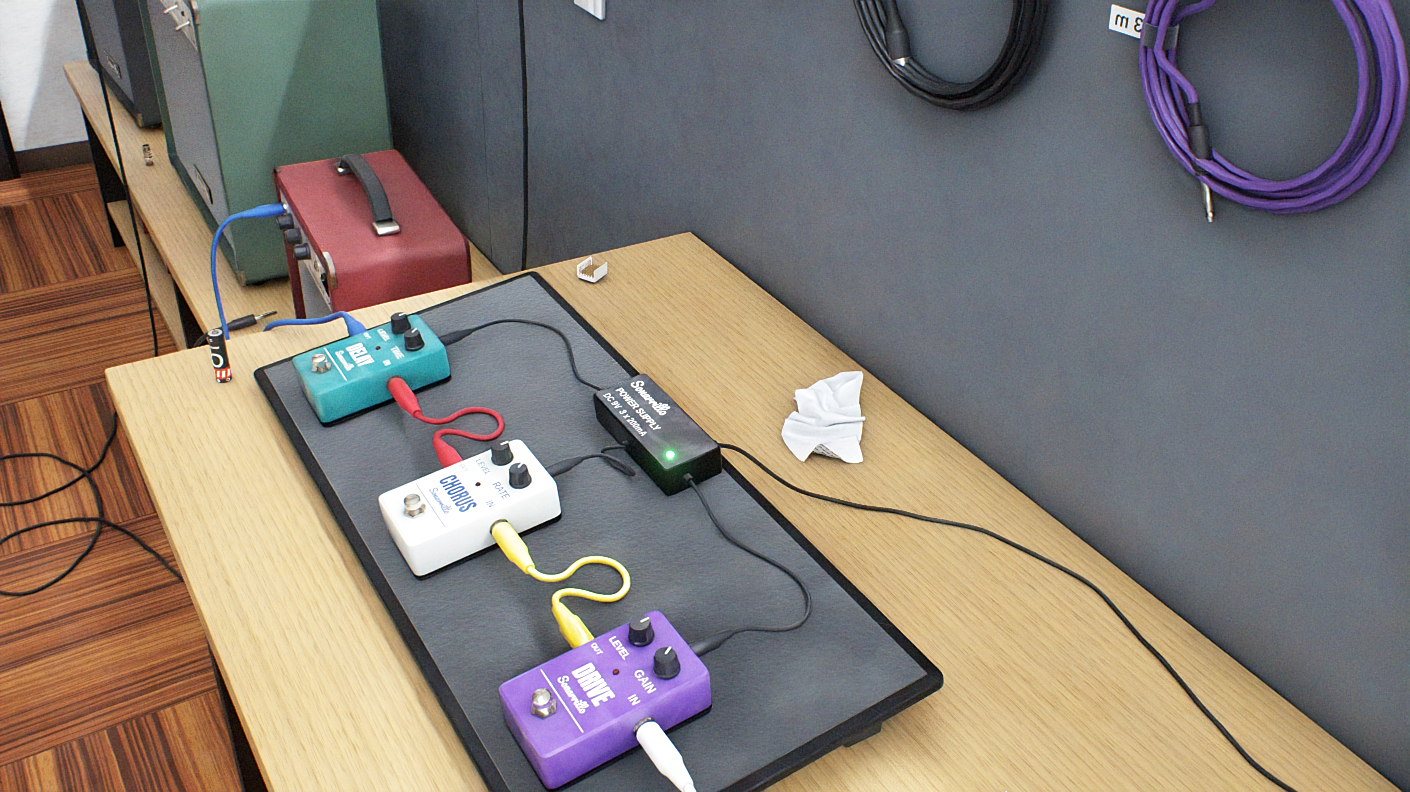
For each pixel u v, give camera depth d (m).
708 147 1.376
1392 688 0.817
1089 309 0.958
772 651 0.849
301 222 1.538
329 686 0.863
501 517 0.929
